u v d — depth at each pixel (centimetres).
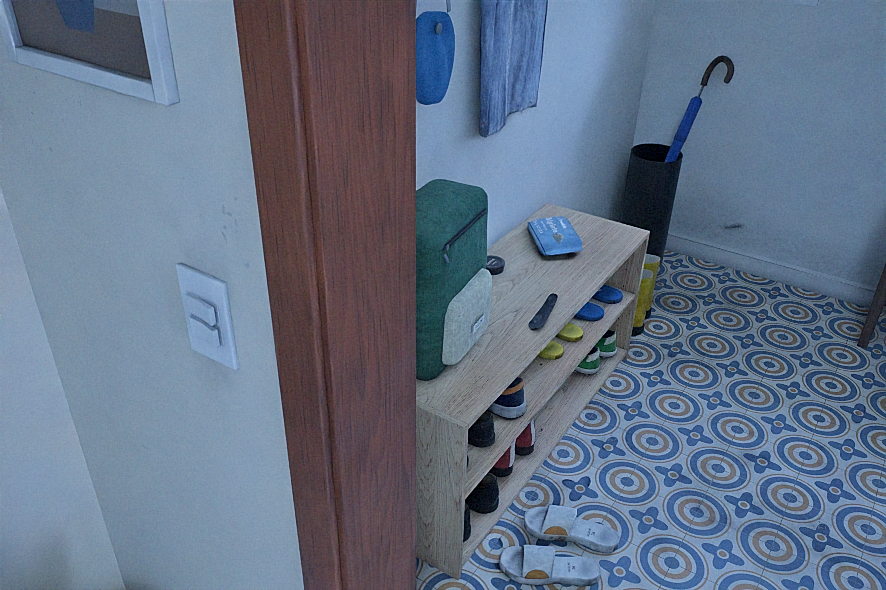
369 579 102.3
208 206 78.9
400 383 92.8
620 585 189.9
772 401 250.5
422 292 163.0
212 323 85.2
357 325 80.8
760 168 299.1
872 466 226.1
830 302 302.1
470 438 190.9
